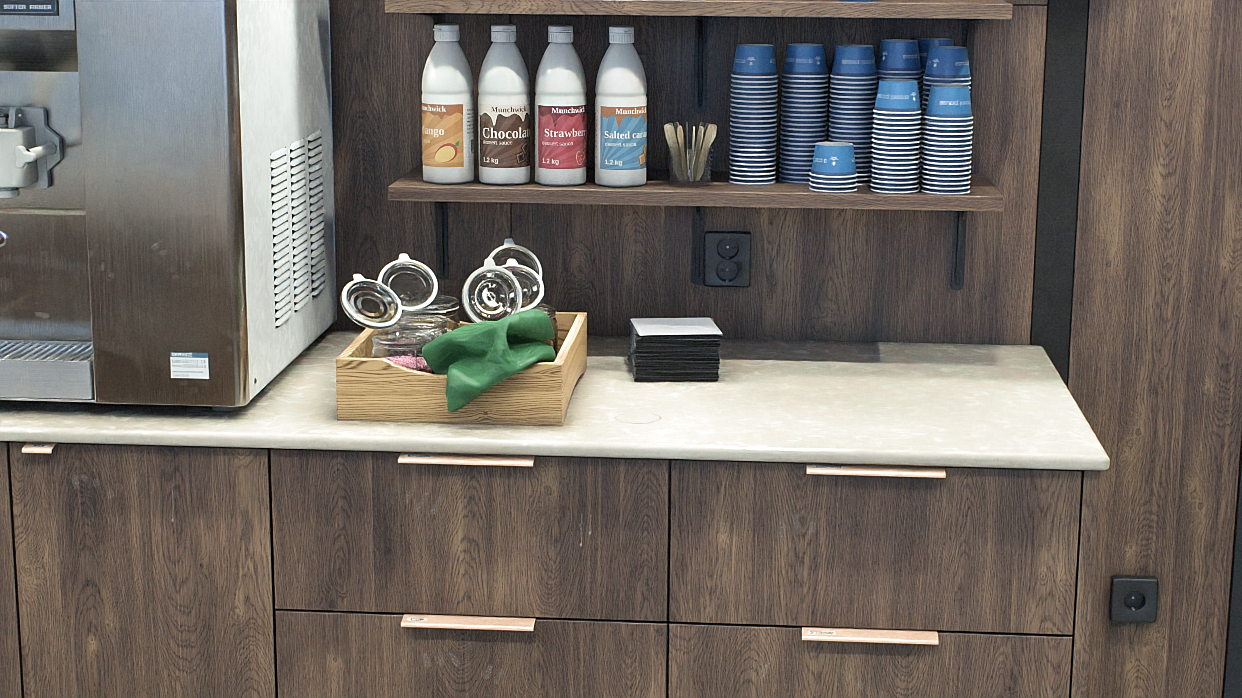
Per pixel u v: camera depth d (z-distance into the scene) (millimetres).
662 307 3705
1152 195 3594
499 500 3032
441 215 3681
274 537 3072
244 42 3049
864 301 3674
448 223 3702
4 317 3245
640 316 3712
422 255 3719
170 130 3006
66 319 3238
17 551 3109
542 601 3061
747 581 3030
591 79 3626
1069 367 3671
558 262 3702
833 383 3364
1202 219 3596
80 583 3113
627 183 3409
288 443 3015
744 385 3346
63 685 3151
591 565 3043
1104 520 3727
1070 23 3544
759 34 3586
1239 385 3655
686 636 3056
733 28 3588
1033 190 3608
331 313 3697
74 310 3234
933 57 3409
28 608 3128
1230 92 3546
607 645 3068
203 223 3033
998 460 2938
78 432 3038
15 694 3161
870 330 3685
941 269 3651
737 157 3458
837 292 3674
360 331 3747
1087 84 3561
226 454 3050
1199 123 3561
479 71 3638
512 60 3393
